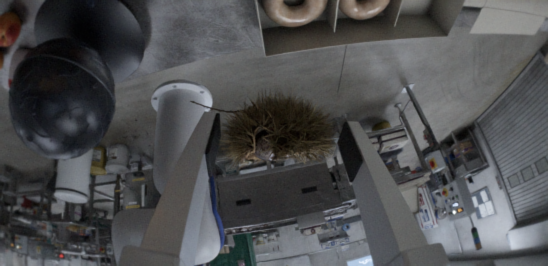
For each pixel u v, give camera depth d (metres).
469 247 4.174
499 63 2.197
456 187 1.647
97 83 0.201
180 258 0.063
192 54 0.367
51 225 1.559
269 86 1.905
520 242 2.386
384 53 1.791
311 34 0.339
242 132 0.128
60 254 1.699
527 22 0.334
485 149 3.702
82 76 0.181
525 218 2.537
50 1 0.177
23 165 2.050
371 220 0.096
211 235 0.309
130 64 0.313
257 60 1.629
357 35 0.336
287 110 0.130
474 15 0.376
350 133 0.129
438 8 0.334
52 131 0.160
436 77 2.238
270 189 2.192
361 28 0.344
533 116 2.388
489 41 1.803
